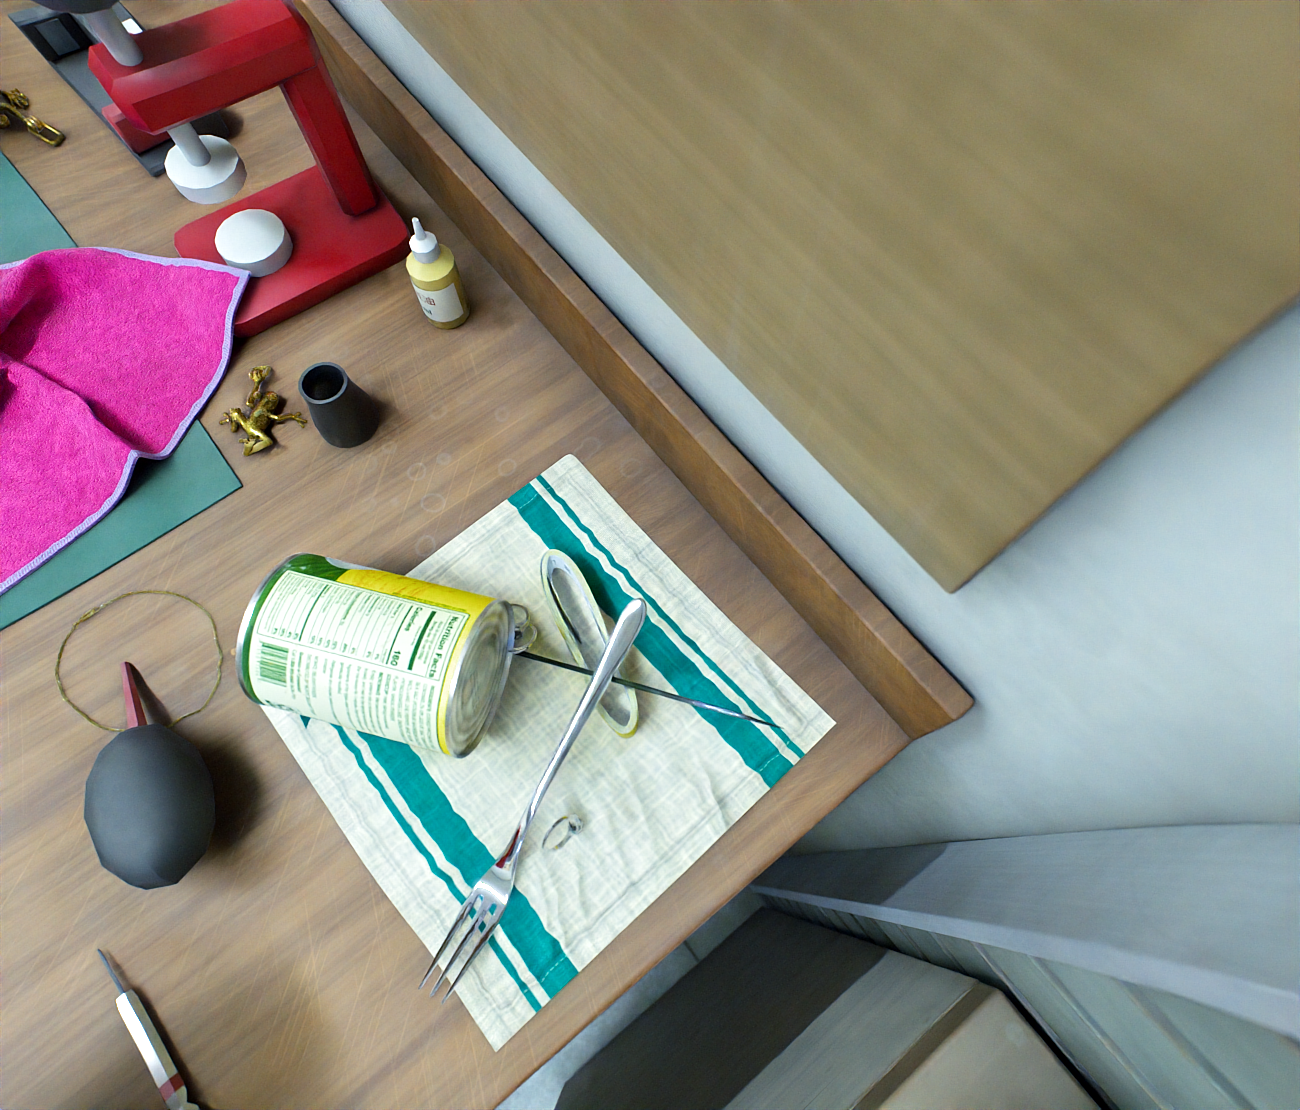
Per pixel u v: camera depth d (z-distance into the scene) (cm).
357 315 49.7
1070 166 15.6
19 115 54.4
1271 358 16.6
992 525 24.2
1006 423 21.1
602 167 31.1
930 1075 34.8
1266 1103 23.7
